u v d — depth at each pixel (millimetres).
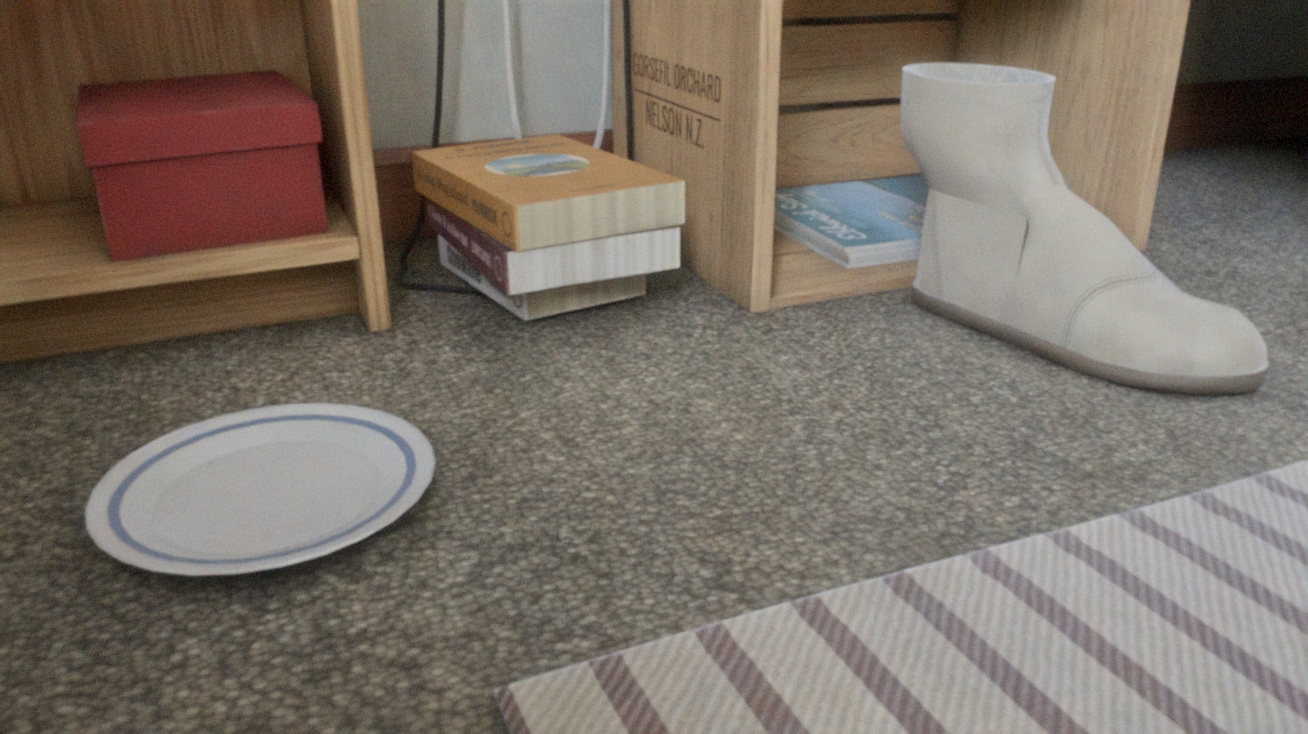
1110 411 673
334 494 569
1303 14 1453
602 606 485
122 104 742
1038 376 725
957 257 802
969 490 581
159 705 422
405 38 980
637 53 968
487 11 1002
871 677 429
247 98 759
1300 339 787
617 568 513
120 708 420
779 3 748
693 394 699
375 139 1004
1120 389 704
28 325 748
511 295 820
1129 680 425
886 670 433
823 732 400
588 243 784
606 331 805
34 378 726
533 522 552
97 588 496
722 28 804
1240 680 424
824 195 1072
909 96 790
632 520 554
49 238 776
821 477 596
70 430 651
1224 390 682
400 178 1013
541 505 568
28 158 867
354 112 739
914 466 607
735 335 797
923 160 800
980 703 414
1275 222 1093
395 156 1006
